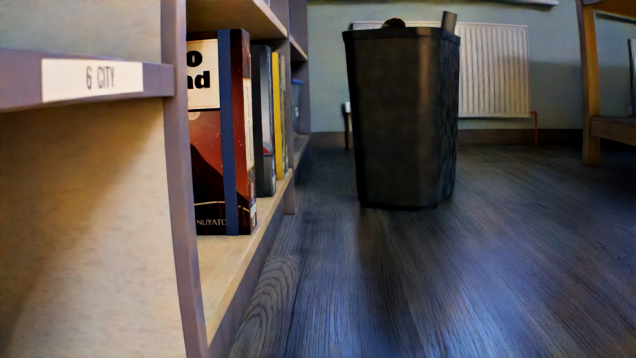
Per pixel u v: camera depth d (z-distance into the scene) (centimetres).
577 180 181.0
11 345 29.5
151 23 25.8
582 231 114.5
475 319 74.1
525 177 192.2
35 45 26.2
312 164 246.4
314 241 120.2
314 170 227.7
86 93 16.0
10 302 28.9
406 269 98.6
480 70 292.5
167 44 25.9
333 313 80.0
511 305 77.7
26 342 29.3
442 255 105.7
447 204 152.4
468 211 142.5
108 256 27.9
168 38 25.9
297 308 82.4
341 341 70.3
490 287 86.2
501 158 247.1
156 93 23.4
